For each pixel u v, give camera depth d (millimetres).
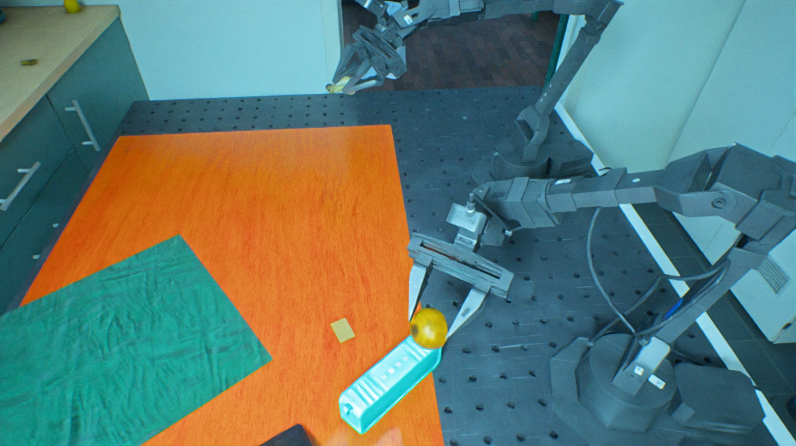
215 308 905
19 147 1122
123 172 1217
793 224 462
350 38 3636
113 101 1563
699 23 1783
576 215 1101
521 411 761
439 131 1359
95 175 1208
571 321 900
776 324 1645
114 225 1074
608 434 725
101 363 820
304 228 1067
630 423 713
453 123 1391
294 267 983
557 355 824
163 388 787
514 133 1143
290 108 1452
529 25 3829
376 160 1256
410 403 770
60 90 1287
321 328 874
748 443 725
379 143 1314
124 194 1153
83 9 1565
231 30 1688
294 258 1001
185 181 1190
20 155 1124
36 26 1459
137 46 1704
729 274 532
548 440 728
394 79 3146
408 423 746
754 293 1732
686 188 493
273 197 1145
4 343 849
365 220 1087
